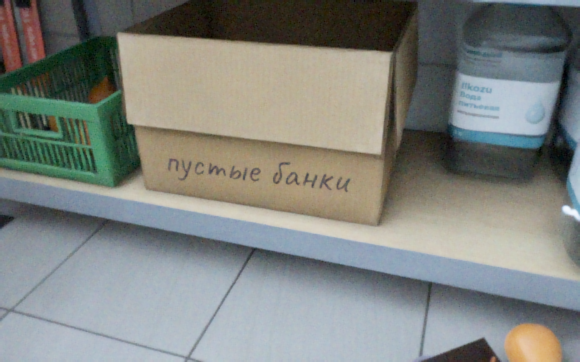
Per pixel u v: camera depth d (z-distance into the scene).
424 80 1.011
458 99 0.826
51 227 0.987
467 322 0.761
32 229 0.982
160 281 0.849
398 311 0.782
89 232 0.970
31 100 0.827
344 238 0.739
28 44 1.114
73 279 0.857
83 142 0.911
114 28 1.178
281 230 0.767
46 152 0.883
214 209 0.813
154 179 0.850
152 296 0.819
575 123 0.806
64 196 0.883
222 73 0.707
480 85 0.795
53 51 1.265
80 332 0.757
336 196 0.759
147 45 0.724
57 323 0.776
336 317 0.774
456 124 0.845
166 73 0.733
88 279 0.857
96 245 0.936
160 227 0.846
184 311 0.790
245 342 0.736
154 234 0.961
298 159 0.747
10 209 1.044
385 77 0.642
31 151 0.975
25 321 0.778
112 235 0.961
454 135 0.856
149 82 0.747
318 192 0.765
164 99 0.750
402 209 0.804
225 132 0.741
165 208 0.821
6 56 1.146
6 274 0.871
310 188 0.765
